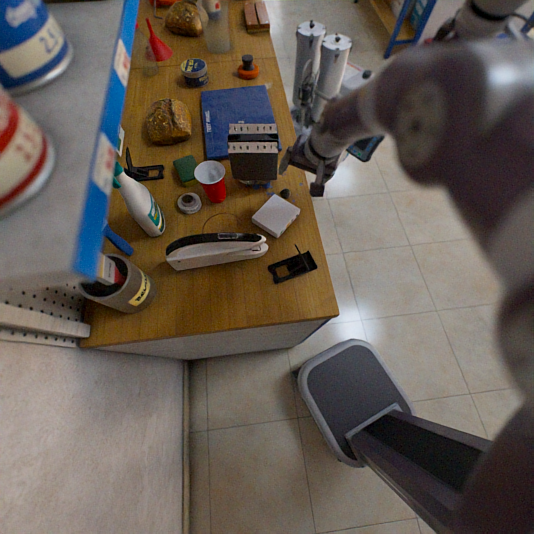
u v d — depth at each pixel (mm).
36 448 476
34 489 462
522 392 125
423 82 170
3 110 224
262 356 1426
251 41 1112
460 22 375
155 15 1209
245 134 664
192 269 676
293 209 717
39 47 309
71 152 282
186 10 1075
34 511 457
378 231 1747
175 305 636
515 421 226
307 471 1214
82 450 586
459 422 1289
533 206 120
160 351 872
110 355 734
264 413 1314
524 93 137
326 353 1203
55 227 242
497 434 229
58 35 331
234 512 1156
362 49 2628
